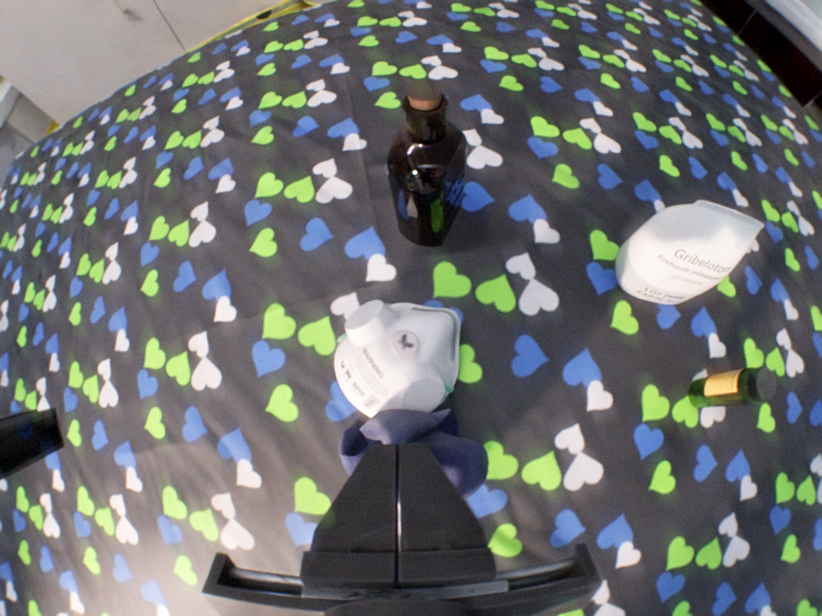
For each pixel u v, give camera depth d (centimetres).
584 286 33.9
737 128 39.5
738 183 36.4
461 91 42.5
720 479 26.5
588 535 26.9
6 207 48.5
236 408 32.8
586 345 32.2
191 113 46.7
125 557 28.0
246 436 31.9
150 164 44.3
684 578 23.8
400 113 41.9
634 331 32.1
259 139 42.7
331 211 38.2
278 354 34.1
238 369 33.9
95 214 42.9
